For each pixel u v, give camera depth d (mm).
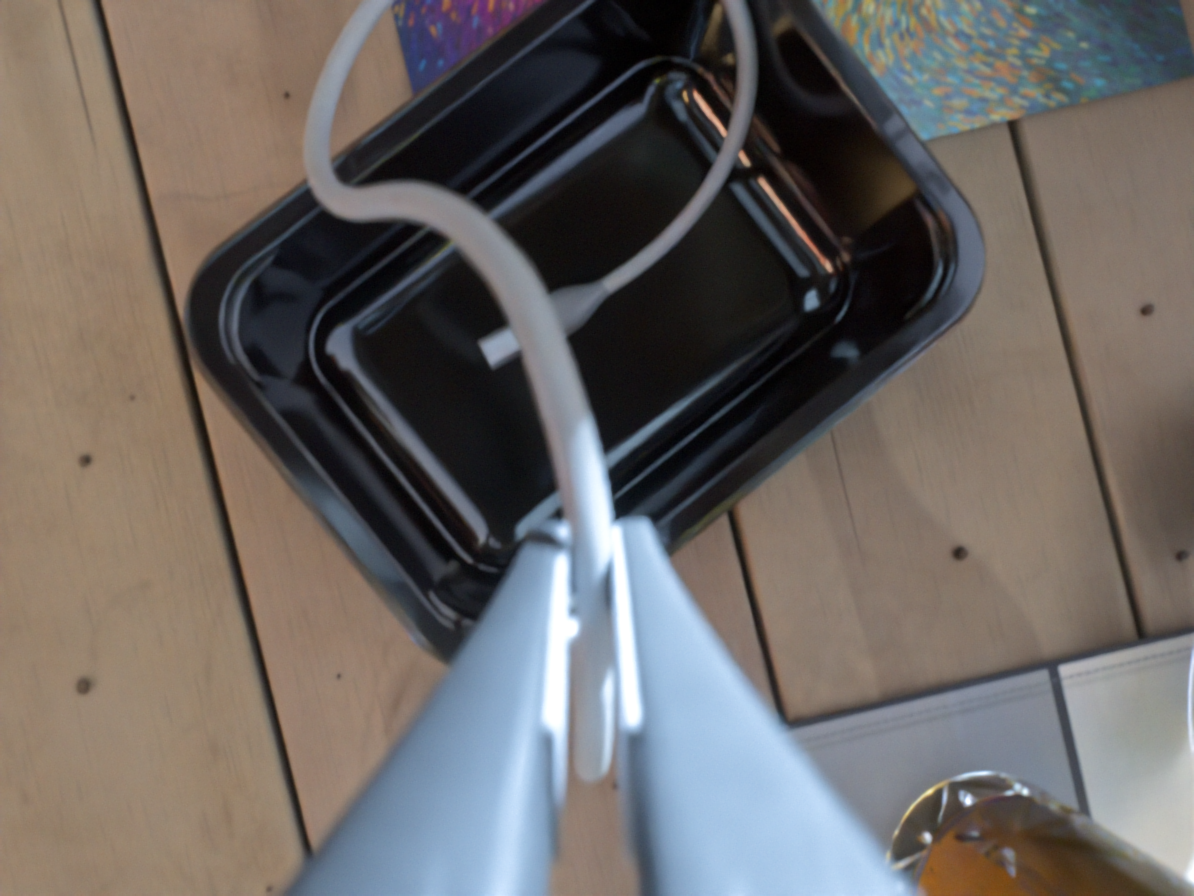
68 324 276
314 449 225
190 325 218
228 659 277
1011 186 293
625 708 80
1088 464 292
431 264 277
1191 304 295
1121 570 297
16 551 274
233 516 278
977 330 291
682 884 59
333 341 274
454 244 278
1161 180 295
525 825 65
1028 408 292
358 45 217
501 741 73
